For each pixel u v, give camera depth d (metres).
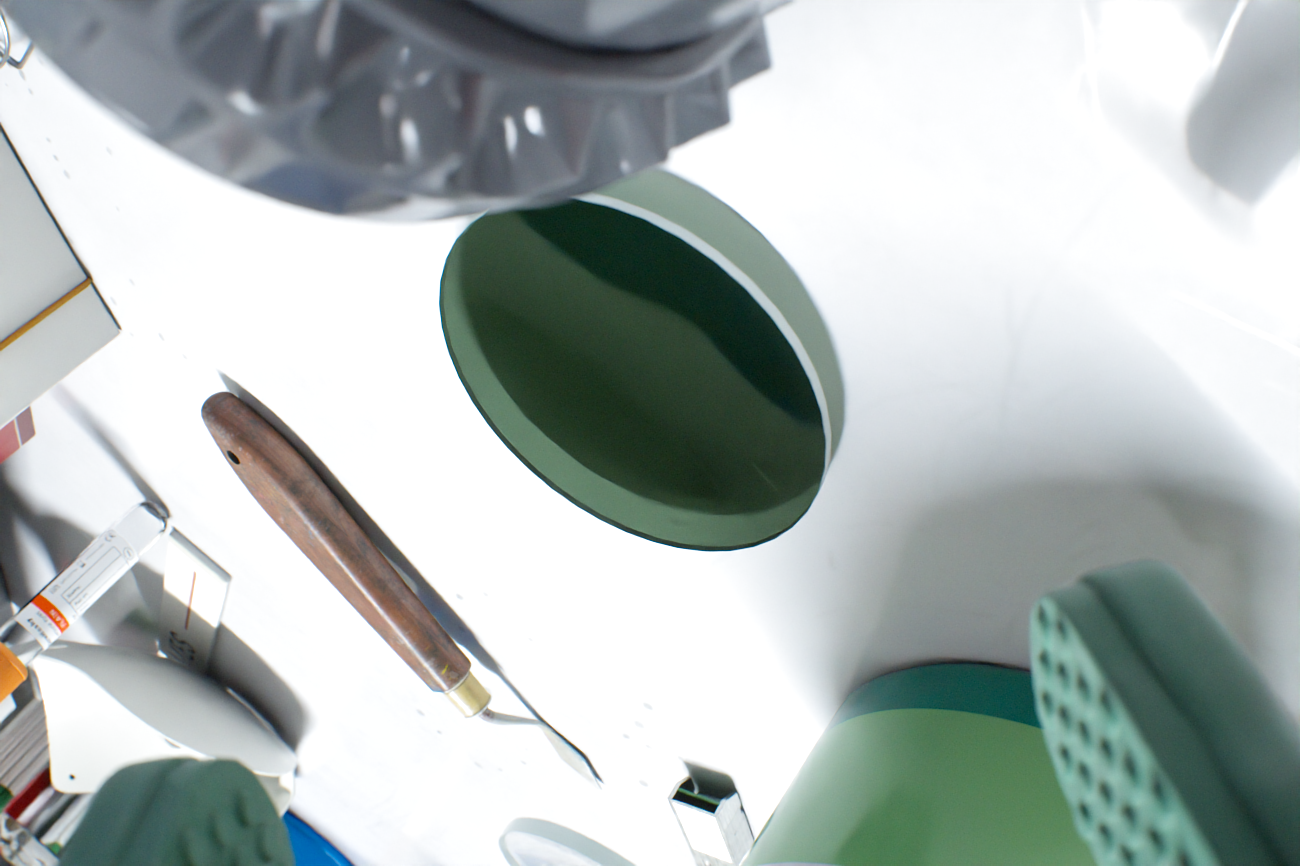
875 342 0.135
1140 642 0.067
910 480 0.147
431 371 0.188
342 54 0.054
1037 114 0.104
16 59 0.192
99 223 0.216
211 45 0.054
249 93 0.056
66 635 0.519
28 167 0.217
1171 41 0.093
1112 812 0.068
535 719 0.265
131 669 0.352
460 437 0.198
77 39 0.056
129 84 0.060
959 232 0.118
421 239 0.166
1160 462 0.124
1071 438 0.129
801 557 0.171
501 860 0.373
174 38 0.052
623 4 0.057
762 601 0.184
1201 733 0.059
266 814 0.087
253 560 0.297
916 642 0.170
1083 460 0.130
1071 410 0.126
